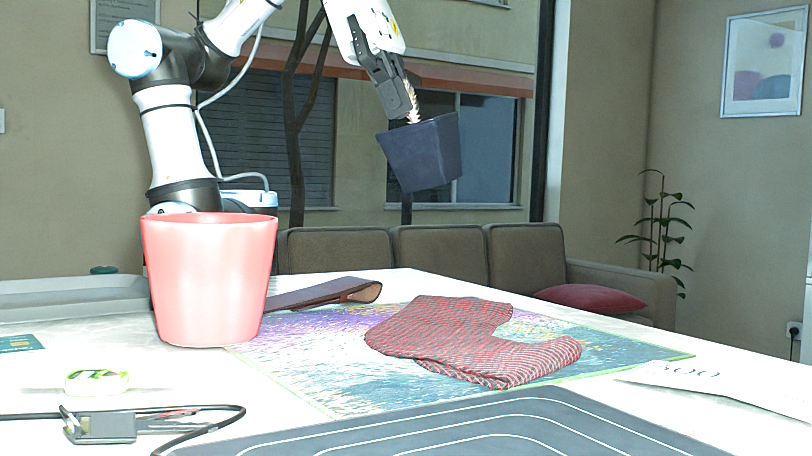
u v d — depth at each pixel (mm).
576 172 4033
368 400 445
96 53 2611
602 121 4113
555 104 3997
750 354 602
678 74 4161
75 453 355
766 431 421
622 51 4153
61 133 2578
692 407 460
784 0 3652
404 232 3077
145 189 2755
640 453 336
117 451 359
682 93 4141
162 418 396
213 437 382
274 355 540
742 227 3856
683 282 4156
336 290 723
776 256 3707
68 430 374
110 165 2678
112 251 2709
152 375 485
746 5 3817
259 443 331
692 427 422
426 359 521
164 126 931
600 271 3451
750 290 3825
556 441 347
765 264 3755
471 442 342
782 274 3683
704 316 4049
